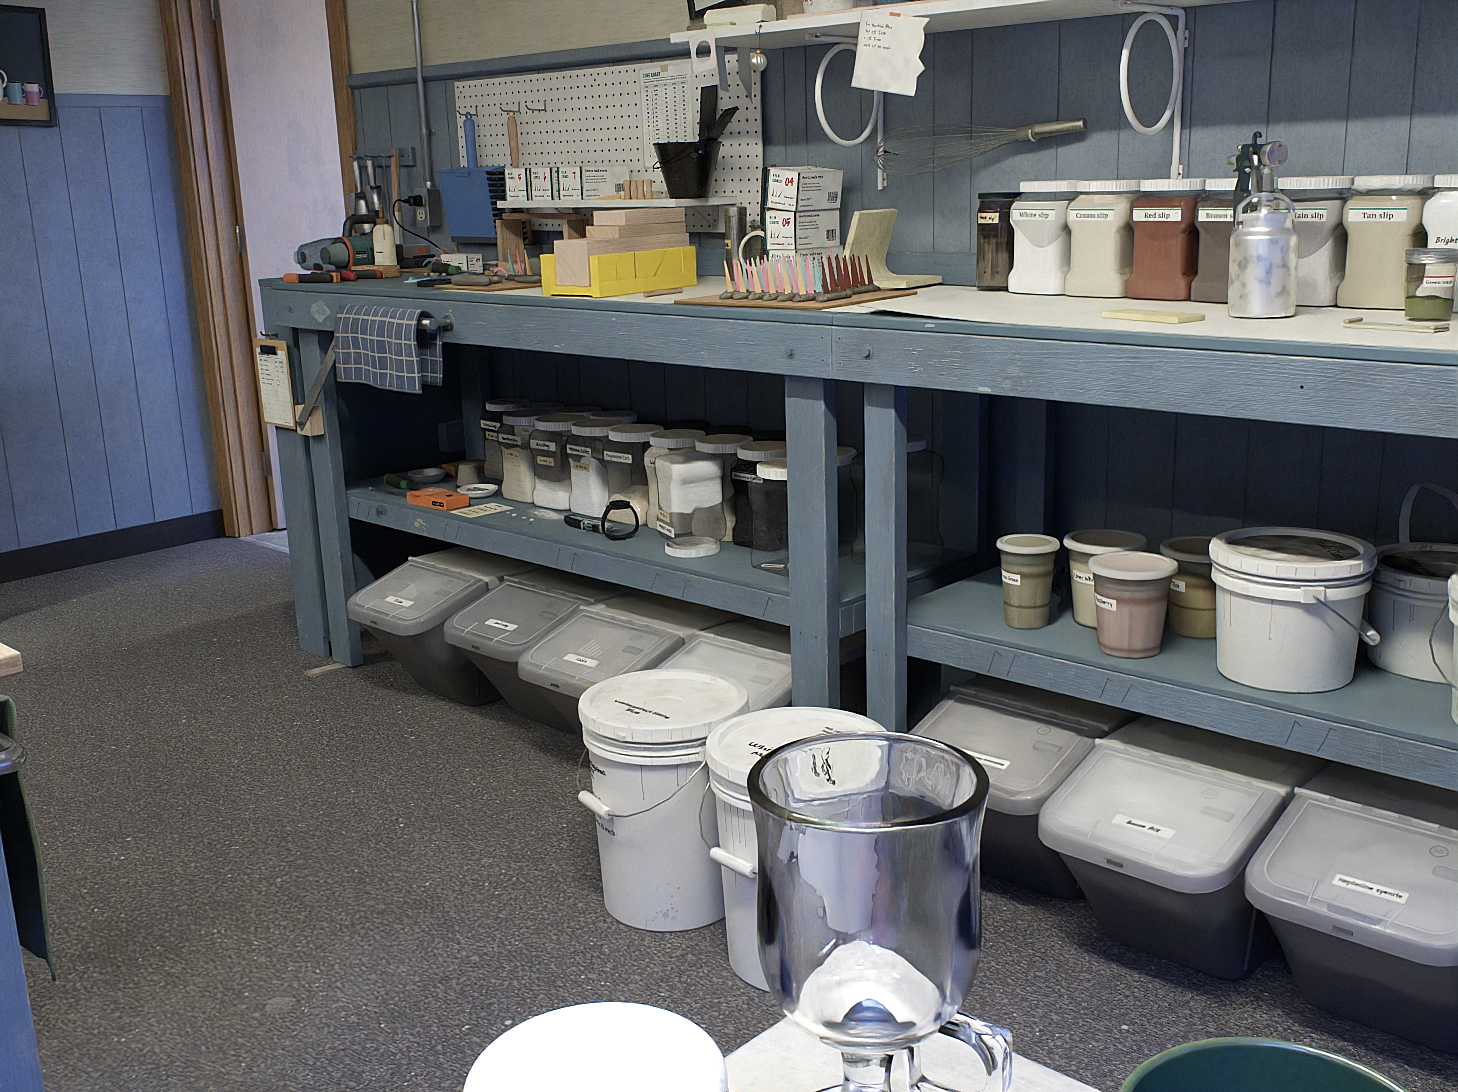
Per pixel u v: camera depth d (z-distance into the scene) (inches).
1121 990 88.23
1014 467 116.31
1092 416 110.60
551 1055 17.28
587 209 142.70
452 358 159.59
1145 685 88.69
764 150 127.14
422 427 158.07
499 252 144.01
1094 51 104.45
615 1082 16.73
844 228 122.95
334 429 144.42
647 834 94.37
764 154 127.23
